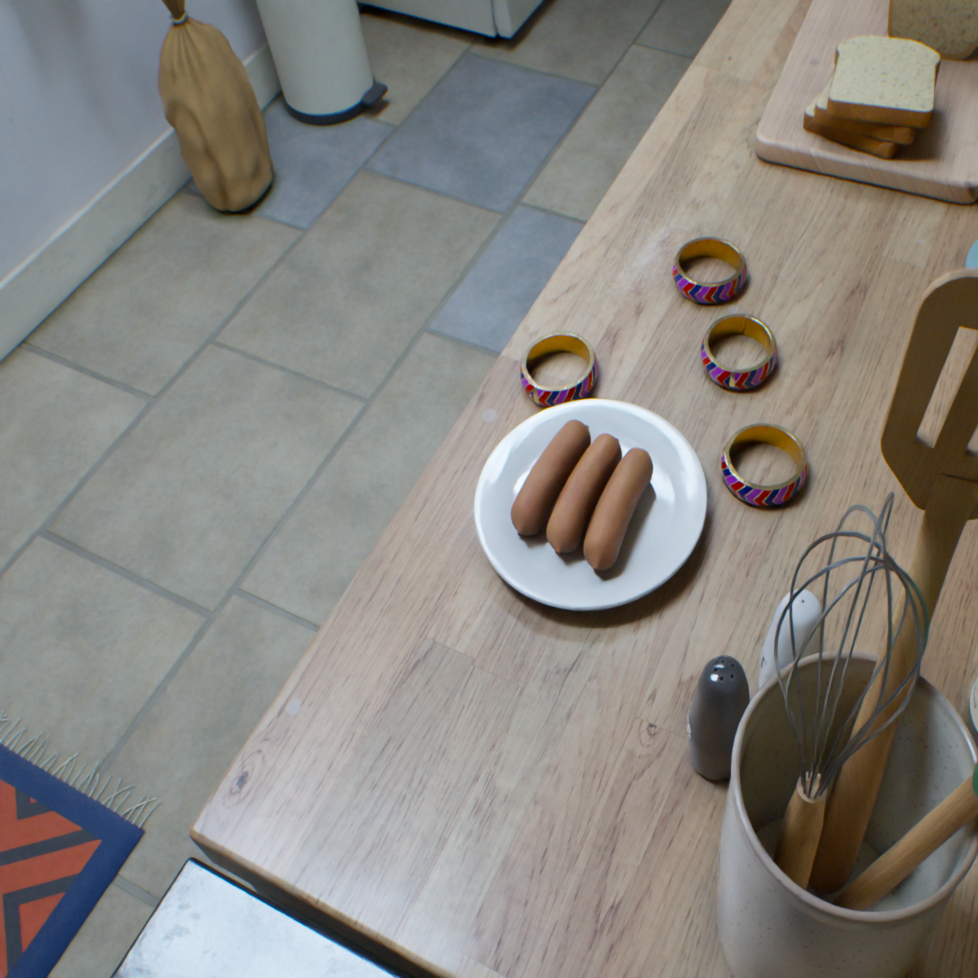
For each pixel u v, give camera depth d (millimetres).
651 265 816
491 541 645
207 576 1850
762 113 932
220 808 565
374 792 568
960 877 372
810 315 779
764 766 485
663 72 2755
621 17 2922
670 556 637
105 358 2176
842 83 844
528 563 642
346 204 2460
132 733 1679
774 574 645
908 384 311
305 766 578
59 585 1845
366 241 2379
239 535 1901
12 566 1872
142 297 2285
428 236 2385
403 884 539
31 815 1591
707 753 542
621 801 562
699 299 784
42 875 1537
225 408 2086
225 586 1837
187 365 2164
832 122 853
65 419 2078
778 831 542
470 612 634
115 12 2213
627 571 638
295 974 519
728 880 438
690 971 511
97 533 1911
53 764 1646
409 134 2618
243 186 2384
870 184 867
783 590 638
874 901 464
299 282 2302
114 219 2346
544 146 2576
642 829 553
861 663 428
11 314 2165
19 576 1859
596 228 844
